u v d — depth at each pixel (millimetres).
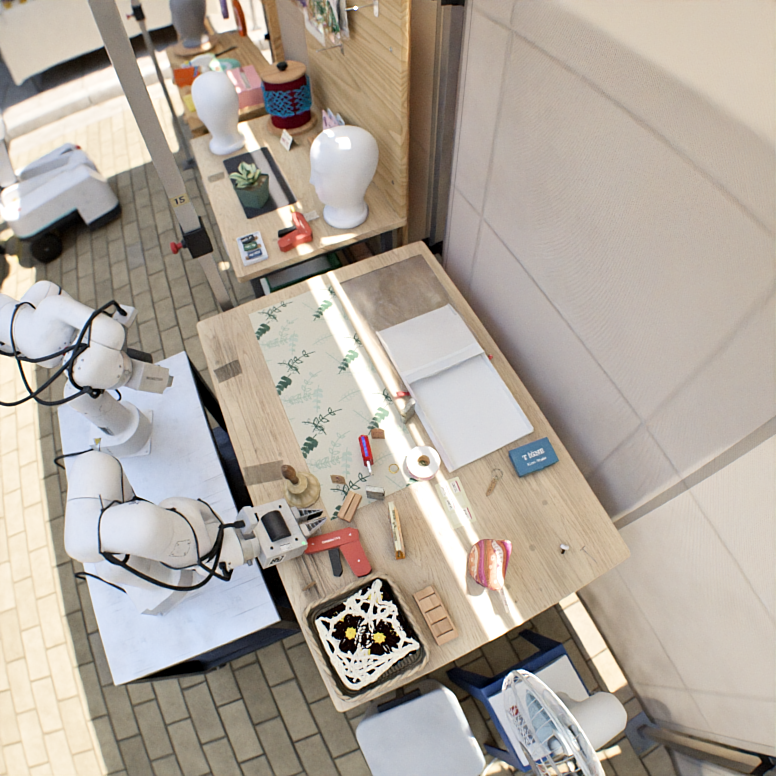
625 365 872
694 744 1032
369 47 1092
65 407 1220
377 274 1334
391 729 1051
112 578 758
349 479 1043
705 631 882
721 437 695
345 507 992
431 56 1044
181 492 1106
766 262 516
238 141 1595
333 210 1373
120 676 886
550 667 1055
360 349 1210
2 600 1529
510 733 990
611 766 1282
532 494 1022
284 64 1469
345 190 1264
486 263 1241
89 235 2525
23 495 1753
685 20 463
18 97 3361
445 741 1034
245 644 1320
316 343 1220
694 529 828
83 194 2289
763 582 685
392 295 1296
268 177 1392
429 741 1035
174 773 1272
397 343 1186
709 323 644
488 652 1496
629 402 902
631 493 1001
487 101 924
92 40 3218
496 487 1032
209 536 808
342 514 984
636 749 1296
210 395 1469
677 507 859
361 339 1226
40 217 2195
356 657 819
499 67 837
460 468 1055
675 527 884
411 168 1434
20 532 1677
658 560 977
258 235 1375
